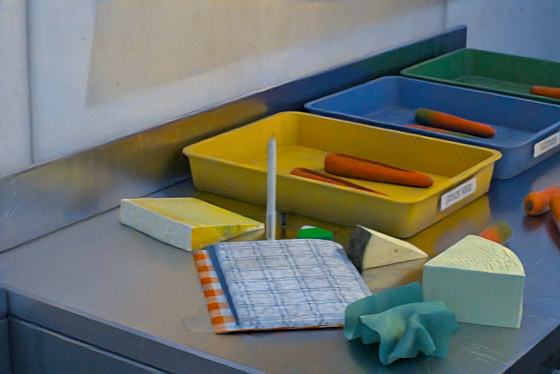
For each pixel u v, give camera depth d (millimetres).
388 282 1596
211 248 1680
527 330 1462
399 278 1609
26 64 1670
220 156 1985
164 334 1441
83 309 1501
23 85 1673
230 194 1886
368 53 2395
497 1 2821
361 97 2308
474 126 2208
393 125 2065
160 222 1715
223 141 1989
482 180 1900
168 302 1526
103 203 1821
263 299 1505
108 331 1474
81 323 1498
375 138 2046
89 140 1802
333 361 1382
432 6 2570
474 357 1394
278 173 1814
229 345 1417
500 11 2843
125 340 1461
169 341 1425
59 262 1641
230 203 1871
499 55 2599
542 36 3069
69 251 1678
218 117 2009
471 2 2714
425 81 2353
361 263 1633
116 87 1828
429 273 1475
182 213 1750
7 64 1642
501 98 2261
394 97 2384
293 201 1822
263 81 2129
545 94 2456
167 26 1896
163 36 1893
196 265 1636
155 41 1880
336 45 2296
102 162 1802
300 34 2194
